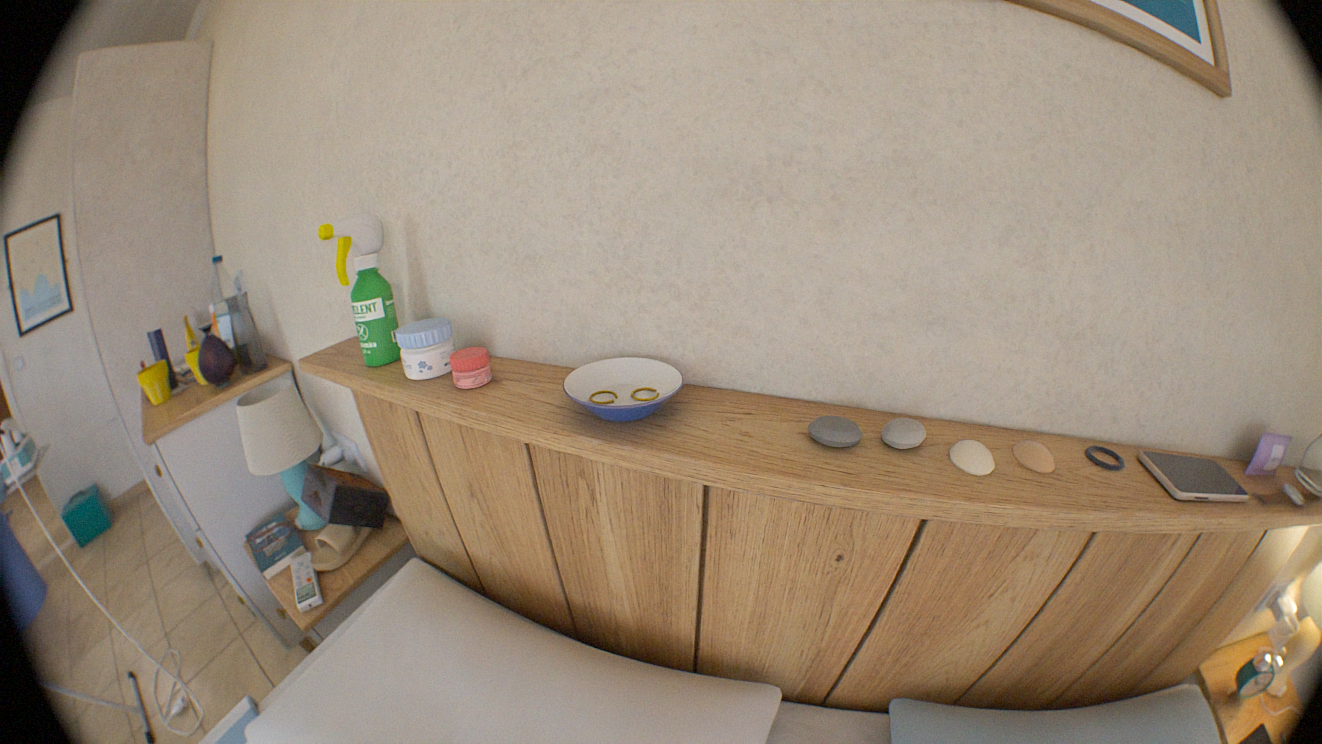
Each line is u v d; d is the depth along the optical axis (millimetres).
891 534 315
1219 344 168
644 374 364
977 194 242
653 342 385
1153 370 216
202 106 587
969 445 248
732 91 274
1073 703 315
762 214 308
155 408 459
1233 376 164
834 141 266
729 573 395
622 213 345
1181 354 196
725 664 474
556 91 315
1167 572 210
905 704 367
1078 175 198
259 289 714
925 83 222
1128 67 134
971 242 258
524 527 485
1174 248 172
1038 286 247
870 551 329
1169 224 168
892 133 248
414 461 532
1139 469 206
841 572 349
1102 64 146
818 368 341
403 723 281
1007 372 281
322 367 427
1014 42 176
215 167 673
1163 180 158
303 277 587
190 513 460
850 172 272
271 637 739
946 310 285
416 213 424
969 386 299
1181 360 197
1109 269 212
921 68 218
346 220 345
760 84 265
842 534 332
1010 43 178
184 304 757
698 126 295
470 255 419
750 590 396
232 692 498
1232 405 170
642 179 327
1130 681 264
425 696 321
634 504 398
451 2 298
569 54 297
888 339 311
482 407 333
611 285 376
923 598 330
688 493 369
